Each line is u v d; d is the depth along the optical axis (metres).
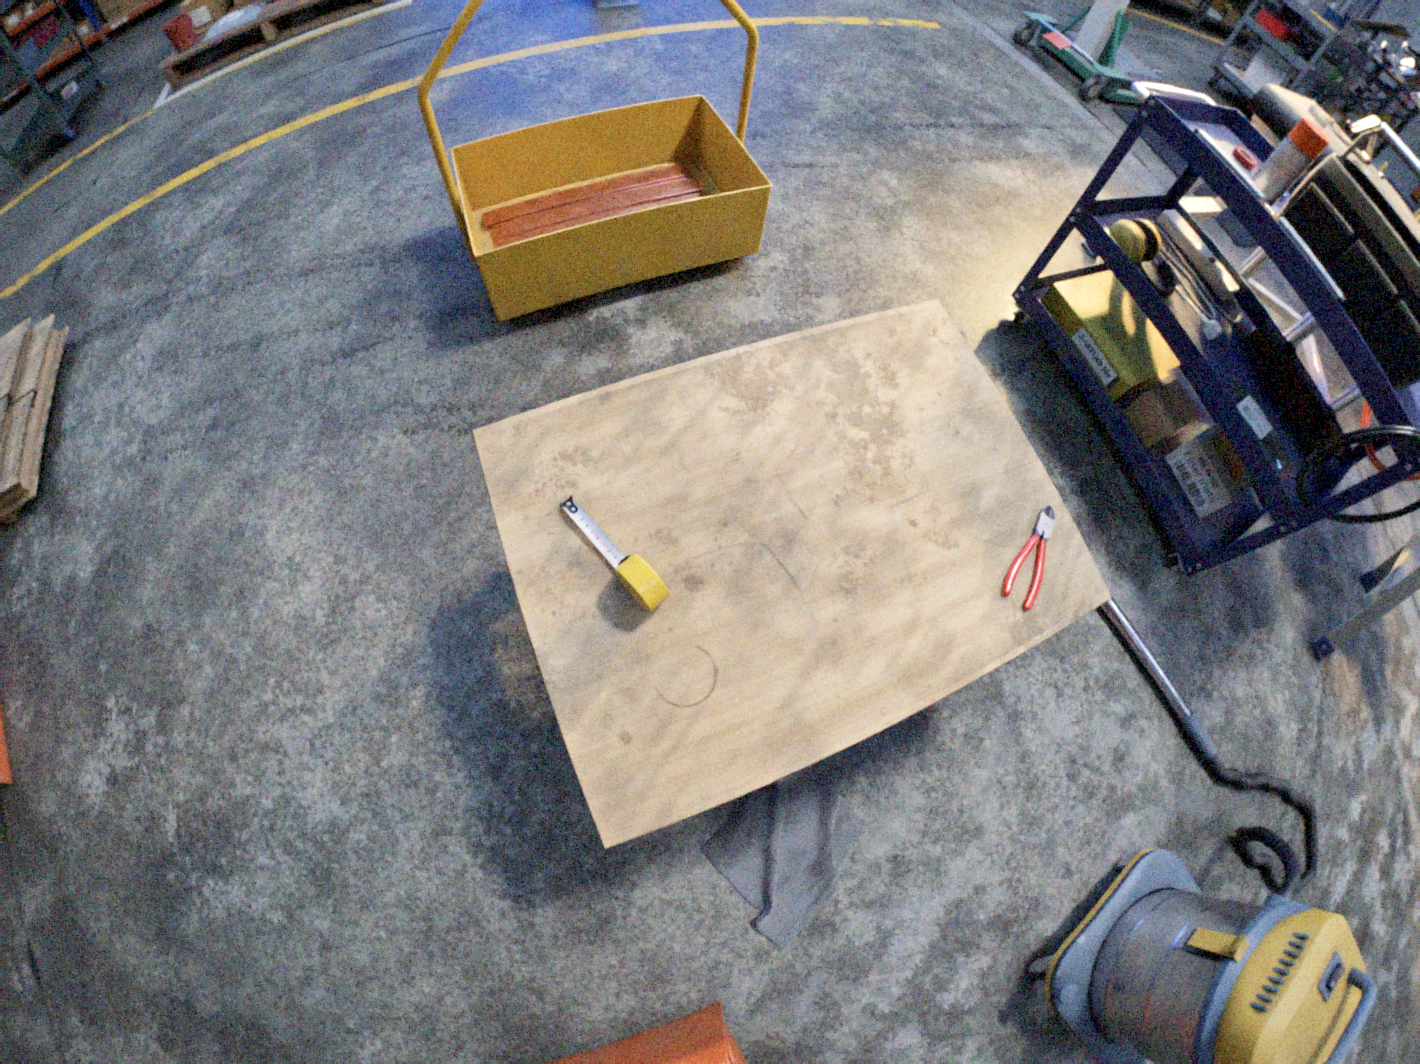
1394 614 1.144
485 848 0.849
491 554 1.028
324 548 1.003
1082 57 1.929
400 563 1.007
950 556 0.684
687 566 0.656
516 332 1.203
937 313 0.823
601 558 0.652
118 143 1.524
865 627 0.645
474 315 1.214
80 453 1.020
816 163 1.492
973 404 0.767
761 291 1.290
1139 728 0.989
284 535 1.004
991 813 0.922
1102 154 1.749
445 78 1.591
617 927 0.821
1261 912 0.511
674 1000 0.781
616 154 1.280
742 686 0.613
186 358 1.135
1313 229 0.599
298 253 1.268
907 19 2.011
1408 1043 0.608
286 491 1.037
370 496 1.048
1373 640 1.104
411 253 1.276
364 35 1.749
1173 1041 0.489
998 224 1.475
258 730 0.870
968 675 0.633
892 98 1.688
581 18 1.787
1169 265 0.952
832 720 0.606
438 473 1.075
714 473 0.699
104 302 1.194
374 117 1.500
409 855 0.829
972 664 0.638
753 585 0.654
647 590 0.586
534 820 0.874
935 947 0.831
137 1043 0.575
